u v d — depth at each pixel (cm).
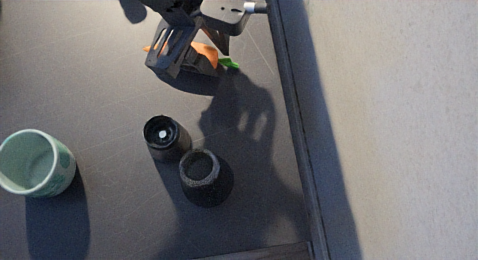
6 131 54.6
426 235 49.4
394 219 59.4
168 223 50.4
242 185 51.6
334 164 90.4
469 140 37.5
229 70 56.6
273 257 125.1
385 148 59.1
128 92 56.0
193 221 50.4
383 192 62.4
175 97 55.6
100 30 59.1
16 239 50.2
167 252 49.4
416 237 52.4
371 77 60.6
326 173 99.6
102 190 51.9
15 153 49.5
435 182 45.3
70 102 55.7
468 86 36.5
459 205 40.8
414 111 48.2
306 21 97.7
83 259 49.3
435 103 43.0
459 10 36.1
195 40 58.2
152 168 52.6
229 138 53.6
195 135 53.8
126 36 58.6
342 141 81.2
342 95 76.7
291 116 129.2
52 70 57.3
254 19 59.0
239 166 52.4
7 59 58.0
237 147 53.2
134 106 55.3
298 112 121.8
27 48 58.5
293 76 125.2
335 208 95.5
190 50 46.6
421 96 45.9
